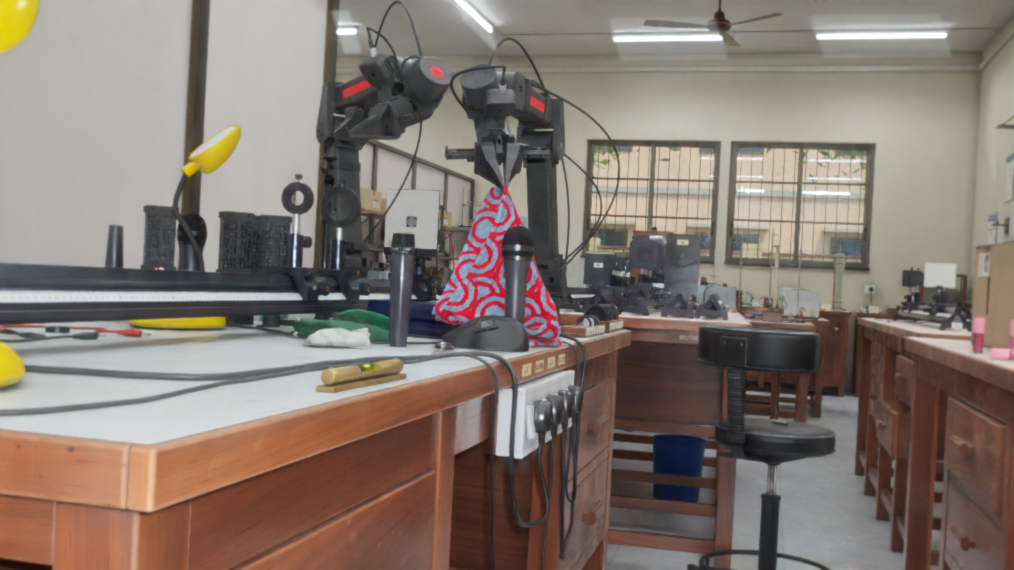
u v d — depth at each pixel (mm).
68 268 1036
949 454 2141
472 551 1808
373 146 8749
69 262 2664
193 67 3150
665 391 3970
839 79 10618
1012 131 8743
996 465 1708
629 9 9383
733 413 2920
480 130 1642
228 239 1603
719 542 3323
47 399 675
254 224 1694
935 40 9913
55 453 536
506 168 1586
